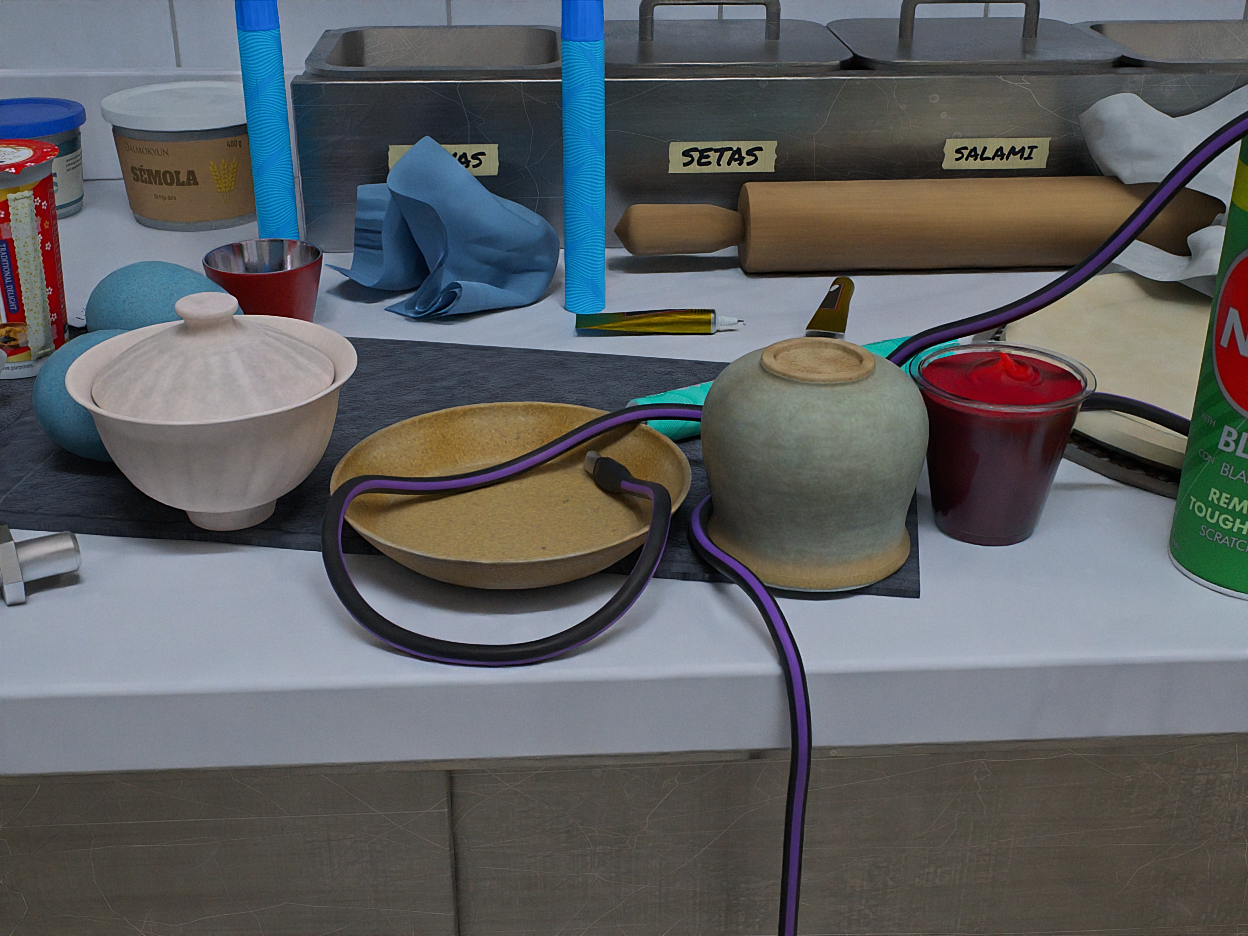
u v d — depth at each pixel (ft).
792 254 3.043
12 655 1.823
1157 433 2.261
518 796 2.126
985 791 2.172
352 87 3.085
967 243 3.056
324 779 2.000
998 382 2.018
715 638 1.861
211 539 2.074
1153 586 1.978
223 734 1.799
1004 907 2.270
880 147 3.204
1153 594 1.959
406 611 1.917
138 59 3.701
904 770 2.147
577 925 2.235
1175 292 2.933
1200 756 2.168
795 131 3.179
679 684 1.807
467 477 2.145
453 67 3.141
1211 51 3.678
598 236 2.838
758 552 1.942
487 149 3.155
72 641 1.851
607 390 2.532
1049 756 2.152
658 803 2.146
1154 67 3.225
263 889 2.073
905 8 3.365
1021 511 2.038
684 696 1.815
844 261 3.068
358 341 2.732
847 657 1.824
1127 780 2.179
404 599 1.943
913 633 1.873
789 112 3.161
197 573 2.002
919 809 2.179
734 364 1.971
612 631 1.875
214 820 2.018
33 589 1.963
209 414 1.908
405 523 2.070
